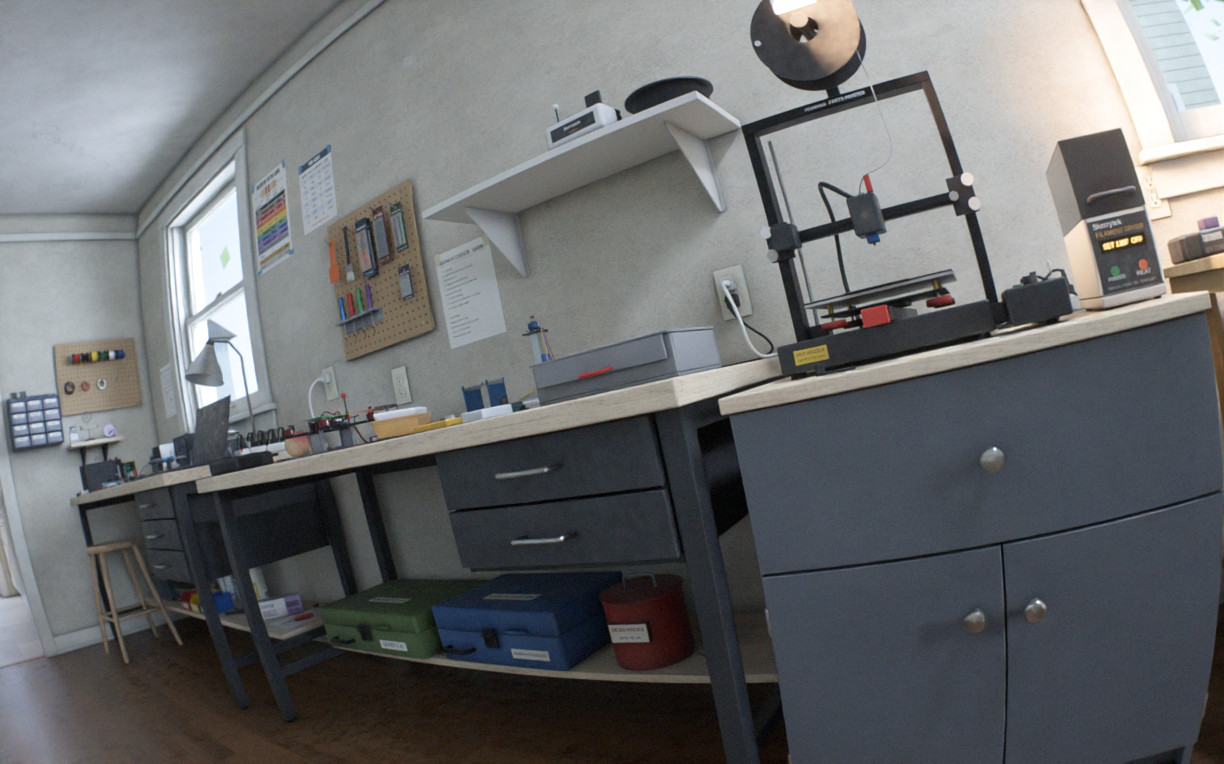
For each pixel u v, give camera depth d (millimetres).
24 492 2416
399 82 1996
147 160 2739
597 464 983
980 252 979
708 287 1544
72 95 1889
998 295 1219
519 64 1752
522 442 1048
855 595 827
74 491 2705
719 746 1236
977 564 741
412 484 2092
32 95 1716
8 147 1927
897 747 800
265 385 2480
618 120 1416
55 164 2302
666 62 1536
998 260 1211
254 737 1519
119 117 2242
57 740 1319
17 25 1293
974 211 969
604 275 1676
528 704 1643
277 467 1374
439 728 1549
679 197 1557
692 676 1232
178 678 2050
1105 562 650
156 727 1546
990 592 733
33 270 2624
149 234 3171
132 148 2554
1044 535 699
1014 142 1159
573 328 1735
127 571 2888
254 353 2510
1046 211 1143
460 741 1459
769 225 1161
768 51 1064
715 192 1497
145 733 1489
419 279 1967
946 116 1227
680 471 928
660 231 1590
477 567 1125
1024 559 708
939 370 748
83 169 2494
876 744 816
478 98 1833
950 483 756
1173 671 584
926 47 1224
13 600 3939
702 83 1359
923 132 1259
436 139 1925
